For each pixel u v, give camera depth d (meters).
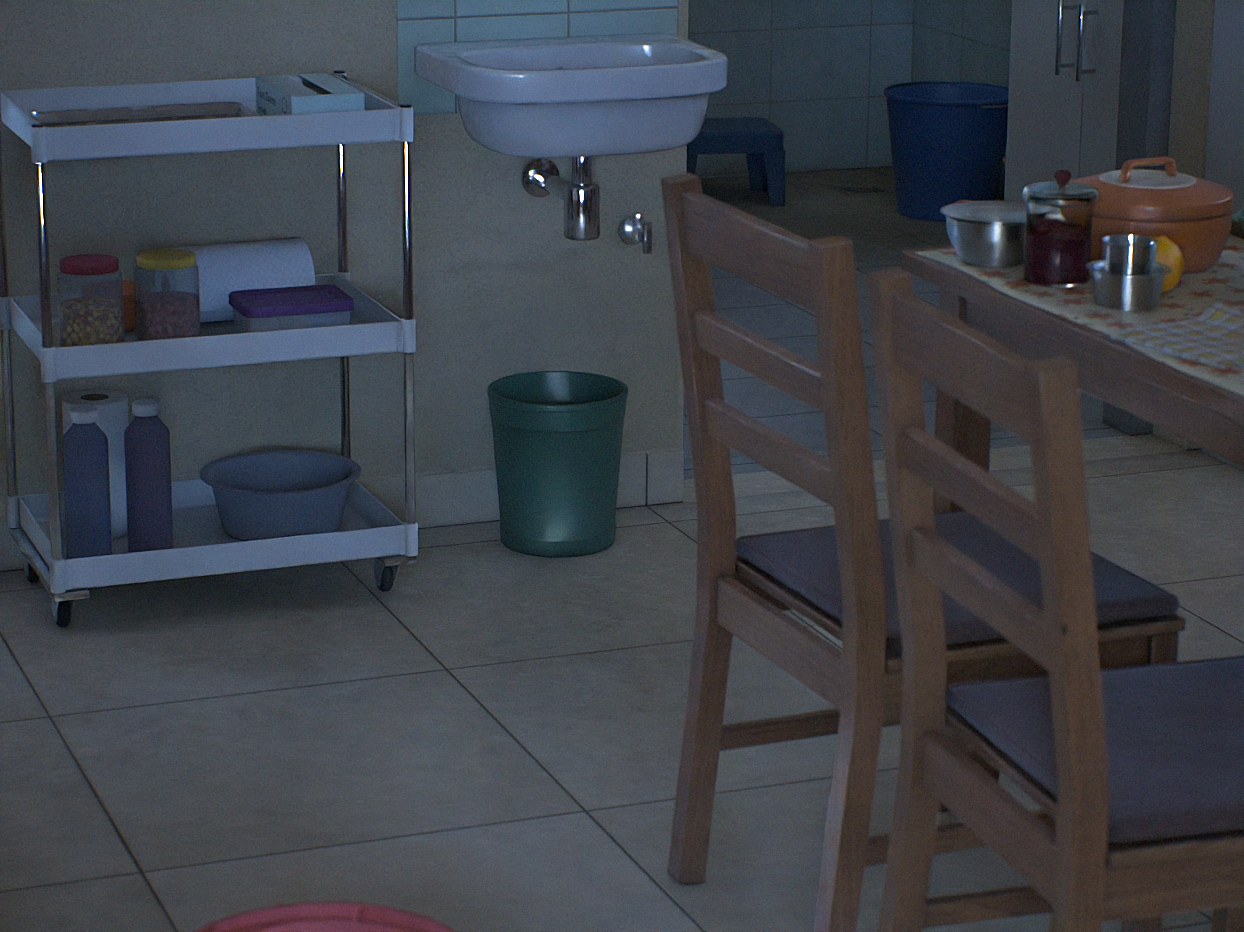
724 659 3.878
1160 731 3.215
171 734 4.446
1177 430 3.532
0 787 4.247
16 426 5.116
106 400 5.001
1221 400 3.343
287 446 5.293
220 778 4.284
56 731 4.454
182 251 4.868
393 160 5.231
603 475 5.248
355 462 5.124
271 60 5.112
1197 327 3.599
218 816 4.153
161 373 5.181
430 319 5.327
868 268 7.497
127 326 4.970
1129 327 3.632
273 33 5.101
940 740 3.305
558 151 4.976
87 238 5.078
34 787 4.248
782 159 8.197
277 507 4.973
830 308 3.359
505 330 5.382
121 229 5.094
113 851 4.037
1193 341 3.535
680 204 3.696
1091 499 5.619
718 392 3.780
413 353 4.902
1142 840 2.991
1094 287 3.740
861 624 3.476
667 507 5.552
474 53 5.106
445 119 5.245
